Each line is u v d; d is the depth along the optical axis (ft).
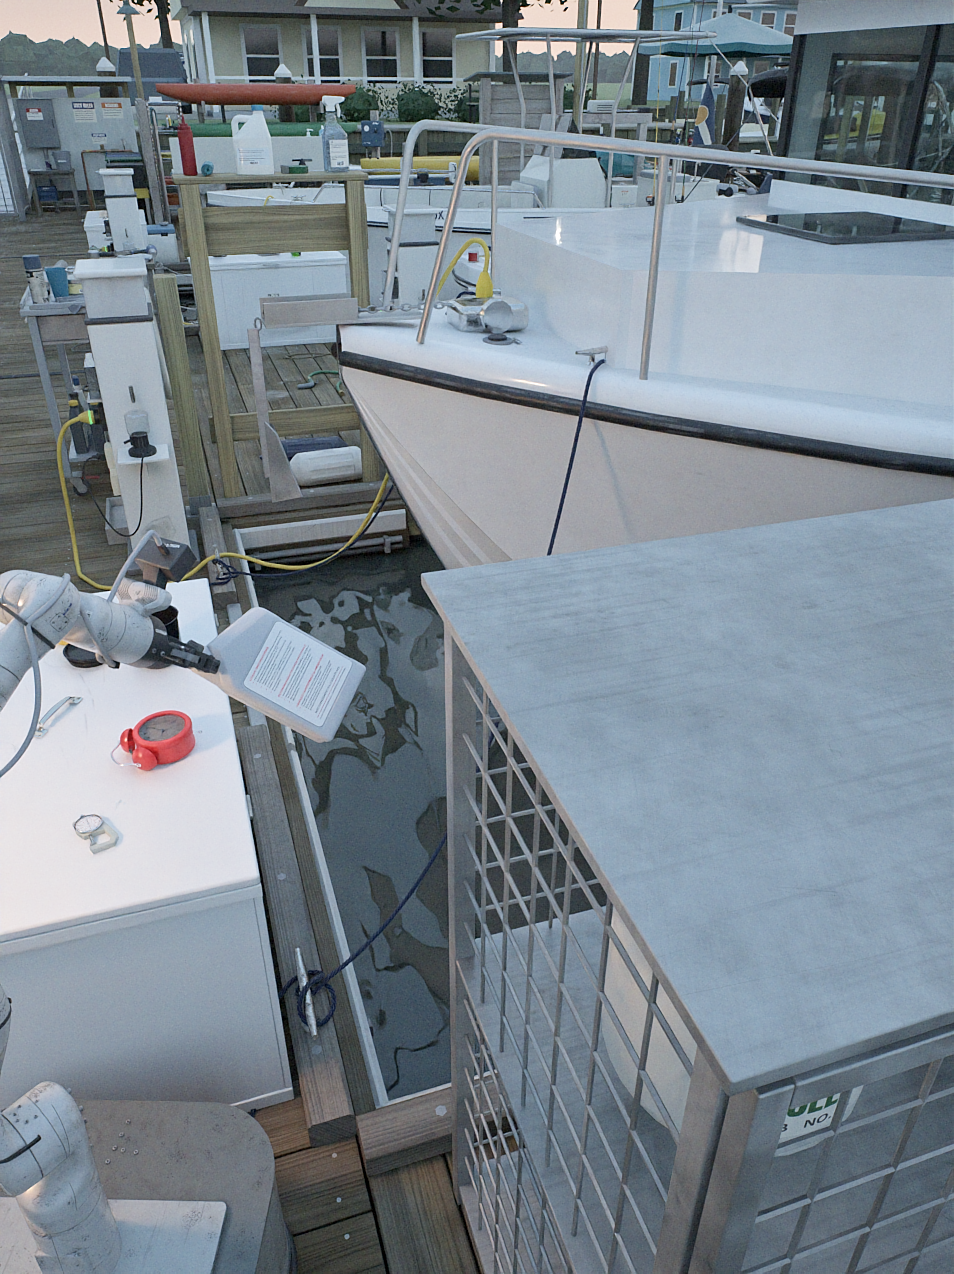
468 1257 5.106
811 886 2.081
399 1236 5.198
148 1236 4.236
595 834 2.222
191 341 23.217
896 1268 3.170
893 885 2.085
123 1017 5.103
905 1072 3.801
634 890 2.068
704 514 8.113
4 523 13.572
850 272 7.358
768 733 2.573
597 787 2.371
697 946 1.934
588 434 7.840
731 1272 2.092
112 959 4.876
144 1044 5.254
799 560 3.514
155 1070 5.385
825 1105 3.117
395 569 15.260
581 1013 4.035
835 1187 2.133
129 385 11.088
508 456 8.394
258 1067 5.653
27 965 4.720
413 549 15.183
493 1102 5.637
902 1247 3.227
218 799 5.378
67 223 42.589
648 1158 2.454
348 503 14.238
